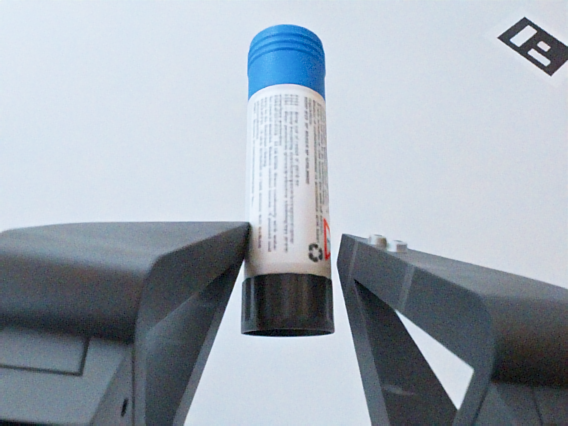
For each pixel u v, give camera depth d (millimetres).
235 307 242
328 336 245
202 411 214
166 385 84
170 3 353
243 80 328
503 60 406
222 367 226
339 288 260
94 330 52
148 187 268
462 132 347
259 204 127
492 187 325
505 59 407
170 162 280
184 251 66
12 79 287
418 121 344
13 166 257
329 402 228
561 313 56
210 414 214
